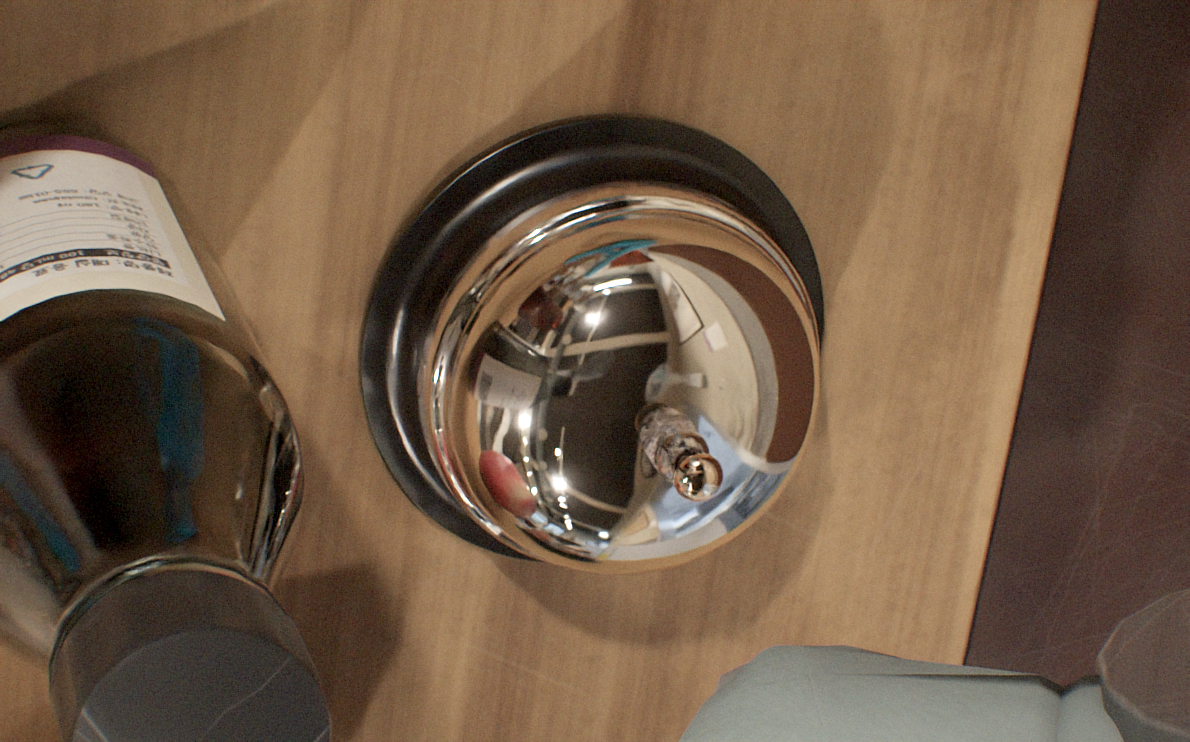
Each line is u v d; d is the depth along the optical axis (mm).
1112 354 897
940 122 544
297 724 362
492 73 515
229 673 357
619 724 574
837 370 557
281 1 500
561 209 506
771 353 504
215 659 356
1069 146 554
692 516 508
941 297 558
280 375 526
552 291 496
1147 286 892
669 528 508
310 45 504
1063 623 930
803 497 566
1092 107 863
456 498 520
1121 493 918
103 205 453
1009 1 538
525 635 560
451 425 508
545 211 507
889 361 560
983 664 927
